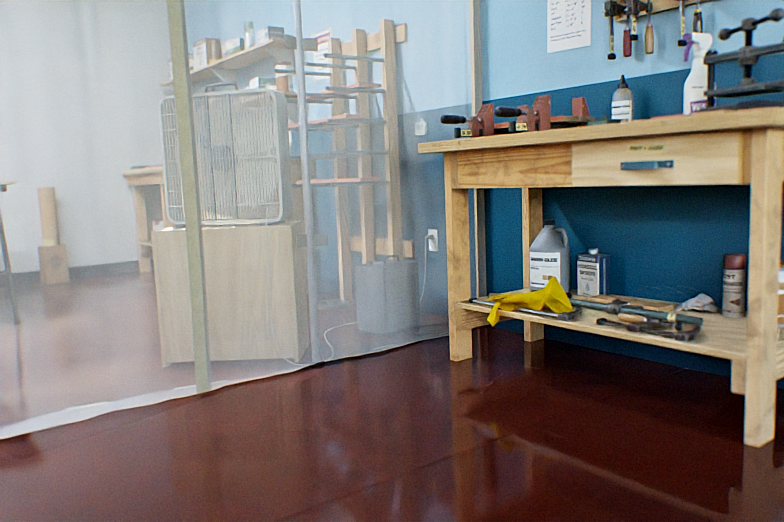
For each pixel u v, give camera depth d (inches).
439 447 72.15
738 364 69.72
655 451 68.98
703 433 73.12
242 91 105.68
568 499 59.63
